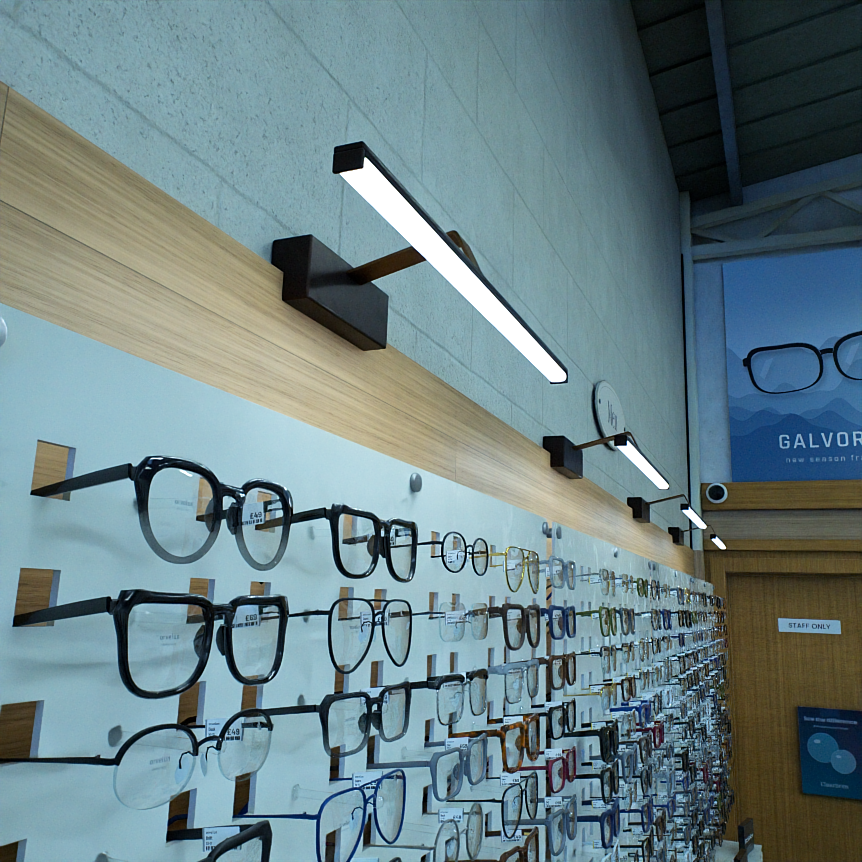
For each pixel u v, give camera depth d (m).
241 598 0.440
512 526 1.092
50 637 0.400
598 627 1.555
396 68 1.160
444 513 0.874
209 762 0.503
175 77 0.719
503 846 0.994
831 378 4.499
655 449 3.410
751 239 4.725
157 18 0.701
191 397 0.505
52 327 0.410
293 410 0.834
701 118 4.218
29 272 0.545
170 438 0.485
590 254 2.363
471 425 1.317
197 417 0.509
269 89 0.856
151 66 0.691
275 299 0.814
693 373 4.659
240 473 0.547
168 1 0.716
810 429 4.487
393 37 1.155
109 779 0.430
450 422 1.233
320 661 0.628
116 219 0.620
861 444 4.375
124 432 0.452
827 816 4.174
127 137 0.661
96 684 0.425
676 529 3.633
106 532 0.436
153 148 0.688
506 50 1.674
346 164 0.569
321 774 0.621
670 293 4.216
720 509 4.553
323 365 0.894
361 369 0.976
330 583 0.648
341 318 0.875
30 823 0.384
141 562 0.459
